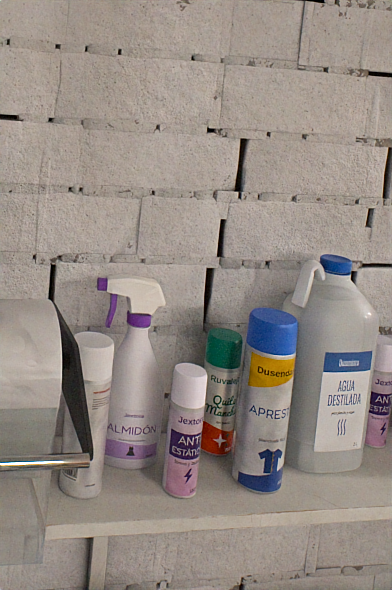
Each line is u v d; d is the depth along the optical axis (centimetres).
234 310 107.3
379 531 116.1
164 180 103.1
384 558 116.7
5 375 67.3
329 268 99.0
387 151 110.3
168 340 105.5
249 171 105.8
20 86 97.6
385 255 111.6
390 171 110.8
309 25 105.4
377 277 111.7
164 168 102.9
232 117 104.2
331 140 107.8
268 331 90.5
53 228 100.4
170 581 109.2
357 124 108.5
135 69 100.6
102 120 100.3
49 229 100.3
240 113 104.4
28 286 100.5
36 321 70.8
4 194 98.6
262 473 91.3
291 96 105.7
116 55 100.0
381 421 105.0
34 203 99.5
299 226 107.9
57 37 98.0
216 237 105.5
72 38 98.5
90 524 83.3
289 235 107.7
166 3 100.9
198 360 106.7
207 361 100.4
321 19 105.7
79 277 101.6
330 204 108.8
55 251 100.7
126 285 94.1
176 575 109.2
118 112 100.7
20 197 99.0
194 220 104.6
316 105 106.7
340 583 115.3
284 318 92.2
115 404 94.1
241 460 92.9
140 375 93.9
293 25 105.2
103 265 102.2
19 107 97.8
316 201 108.3
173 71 101.8
